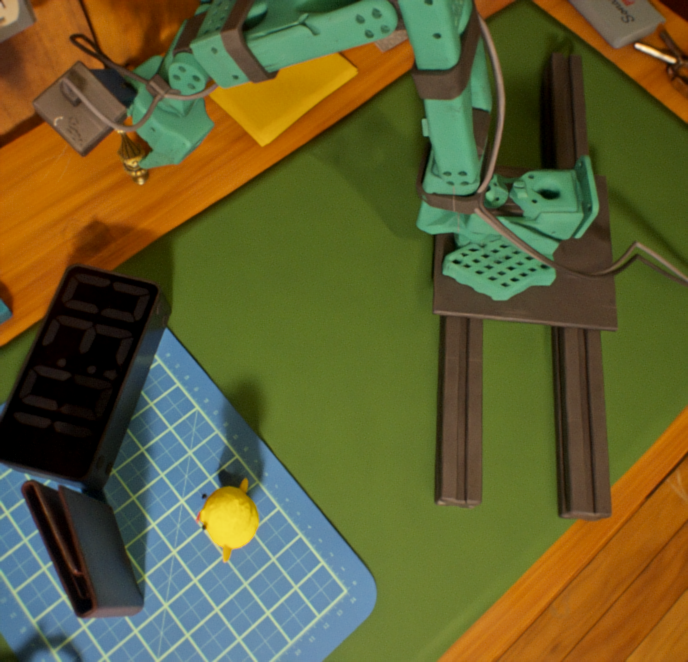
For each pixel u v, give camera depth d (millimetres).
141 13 666
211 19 403
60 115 419
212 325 548
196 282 563
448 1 330
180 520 485
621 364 550
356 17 347
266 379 532
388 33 350
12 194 590
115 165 606
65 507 380
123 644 453
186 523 485
